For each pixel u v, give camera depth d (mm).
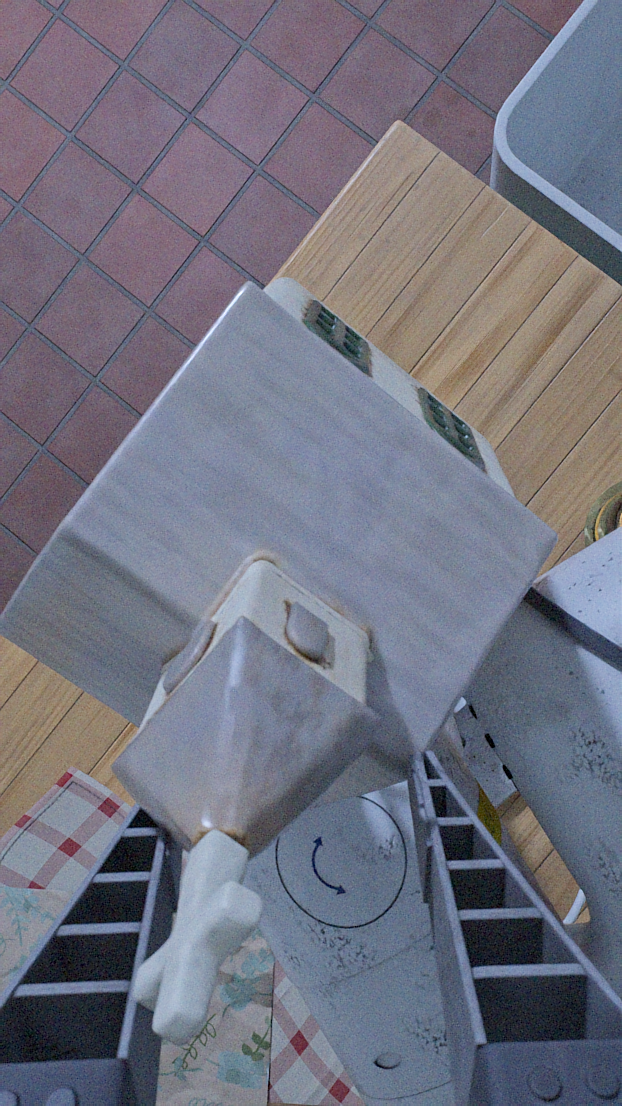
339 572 199
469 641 207
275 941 313
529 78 641
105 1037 150
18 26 1609
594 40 697
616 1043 133
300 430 198
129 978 161
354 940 292
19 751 643
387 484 204
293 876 297
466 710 589
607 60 773
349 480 201
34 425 1595
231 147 1564
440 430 233
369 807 295
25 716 643
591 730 272
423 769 192
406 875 292
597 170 938
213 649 162
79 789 636
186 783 152
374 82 1539
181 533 189
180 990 117
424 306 617
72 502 1586
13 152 1607
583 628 275
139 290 1578
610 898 287
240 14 1566
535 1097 127
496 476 243
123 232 1583
